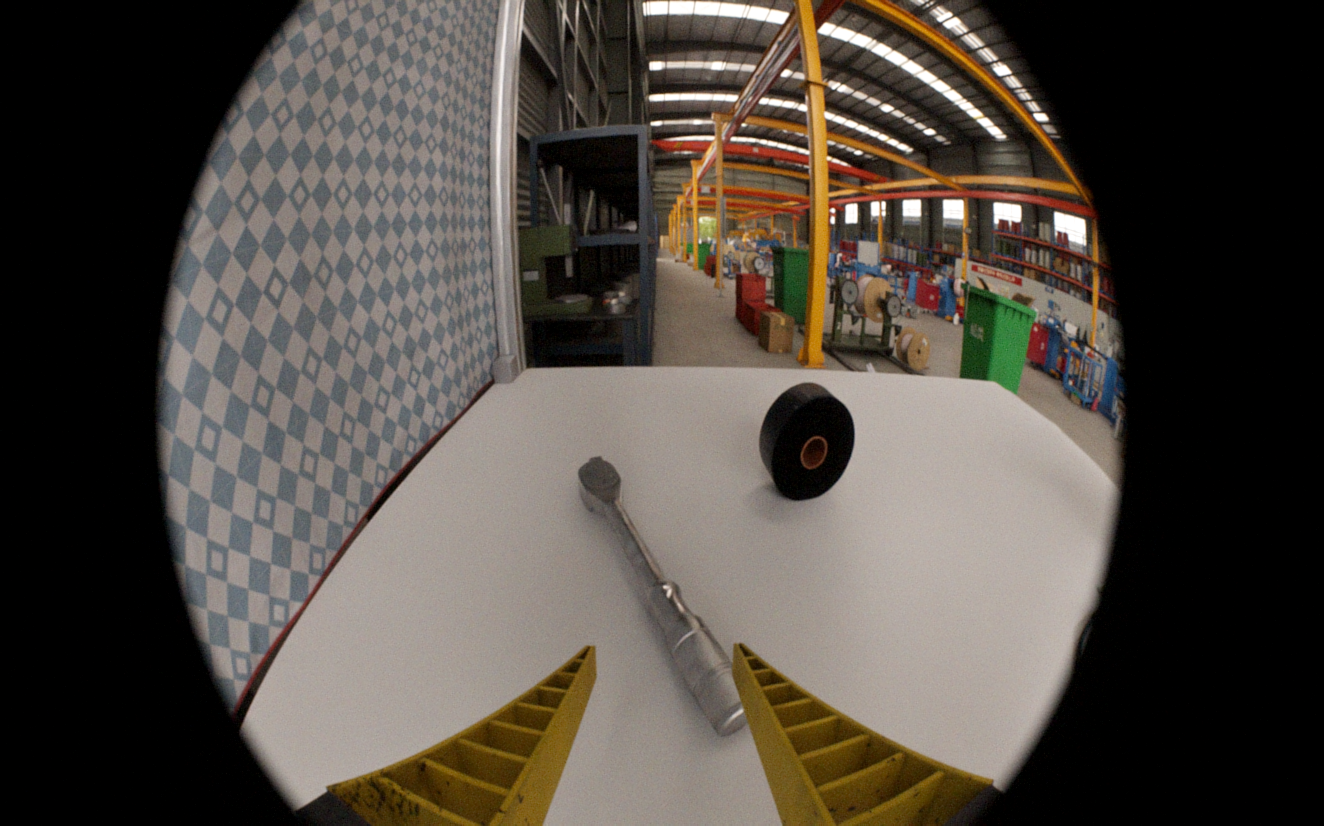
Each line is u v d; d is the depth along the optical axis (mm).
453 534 292
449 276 463
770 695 90
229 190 83
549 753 68
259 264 139
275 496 167
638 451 424
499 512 324
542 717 82
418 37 262
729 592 244
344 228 246
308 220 190
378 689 149
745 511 324
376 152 266
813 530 293
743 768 133
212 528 92
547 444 440
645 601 241
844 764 52
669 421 491
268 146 111
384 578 233
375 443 325
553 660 197
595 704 172
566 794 123
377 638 183
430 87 324
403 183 329
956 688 127
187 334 69
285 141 130
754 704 91
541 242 1412
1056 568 149
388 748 117
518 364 662
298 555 184
